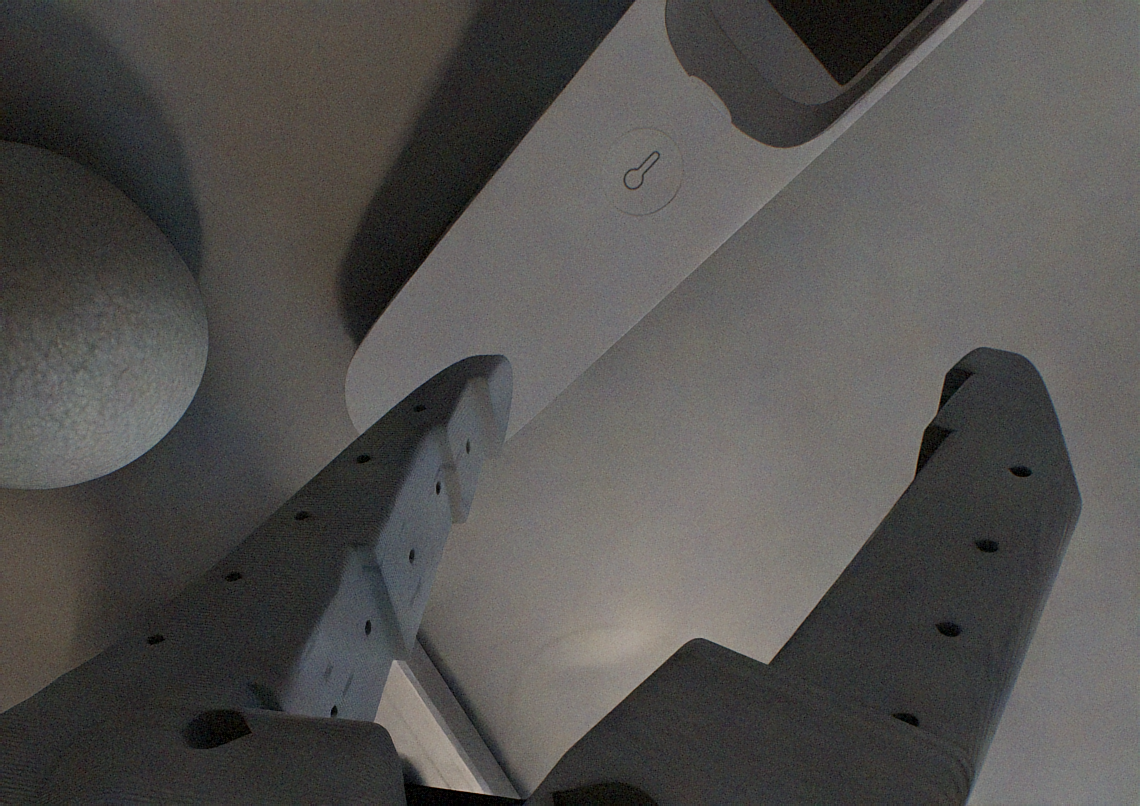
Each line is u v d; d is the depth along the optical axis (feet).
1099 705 0.809
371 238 0.687
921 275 0.652
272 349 0.741
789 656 0.238
